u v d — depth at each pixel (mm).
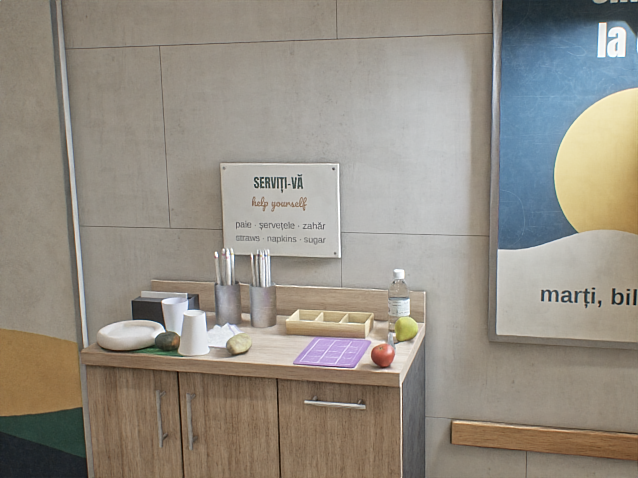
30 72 2748
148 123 2705
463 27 2395
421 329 2509
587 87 2308
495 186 2427
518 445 2565
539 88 2341
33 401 2993
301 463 2274
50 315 2905
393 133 2505
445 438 2645
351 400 2200
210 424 2324
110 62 2699
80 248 2858
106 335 2359
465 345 2571
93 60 2714
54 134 2768
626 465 2512
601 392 2490
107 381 2385
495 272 2474
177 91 2659
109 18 2672
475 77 2413
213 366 2265
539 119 2357
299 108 2566
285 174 2598
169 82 2660
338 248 2599
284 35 2535
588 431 2509
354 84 2508
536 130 2365
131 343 2331
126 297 2848
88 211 2823
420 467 2565
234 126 2631
